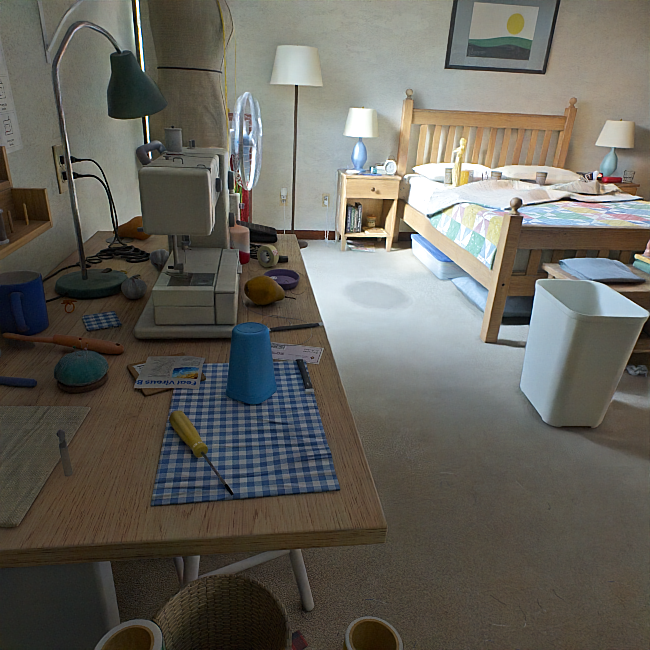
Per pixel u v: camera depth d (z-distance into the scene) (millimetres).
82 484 542
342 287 3376
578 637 1200
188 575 1052
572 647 1176
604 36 4108
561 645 1180
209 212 782
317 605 1242
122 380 740
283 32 3826
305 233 4469
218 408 683
